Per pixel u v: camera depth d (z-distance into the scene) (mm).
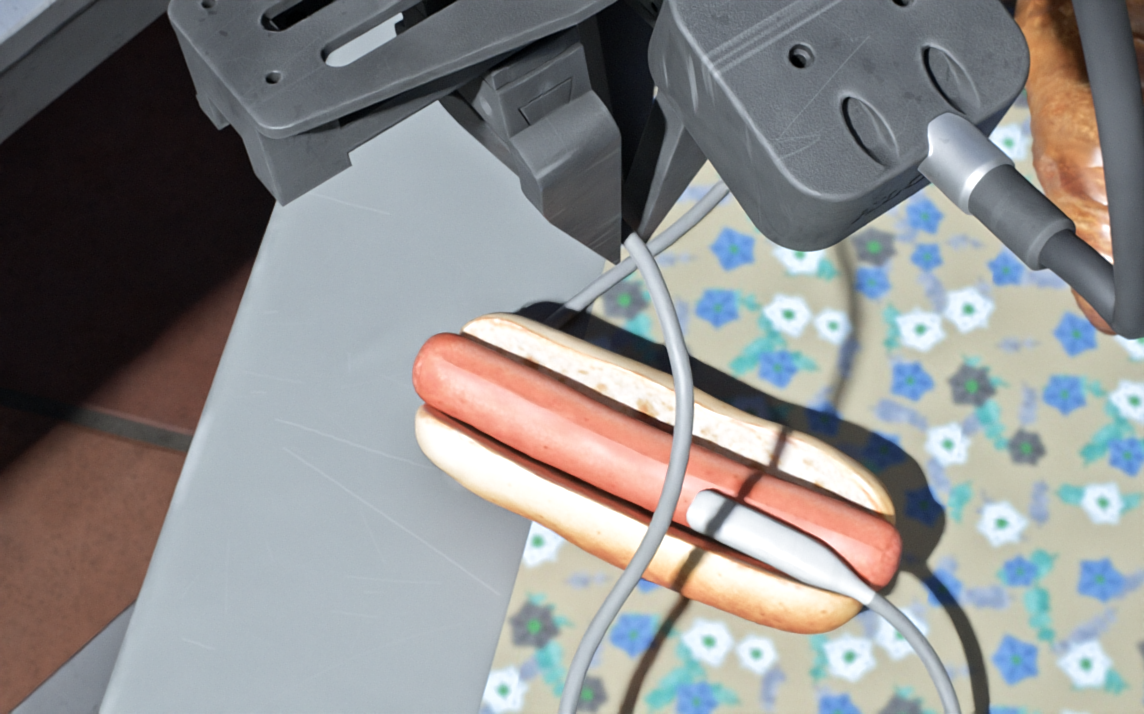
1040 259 381
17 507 1471
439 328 676
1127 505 660
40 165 1572
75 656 1286
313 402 666
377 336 675
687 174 536
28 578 1452
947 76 397
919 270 689
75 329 1523
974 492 660
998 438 668
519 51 474
